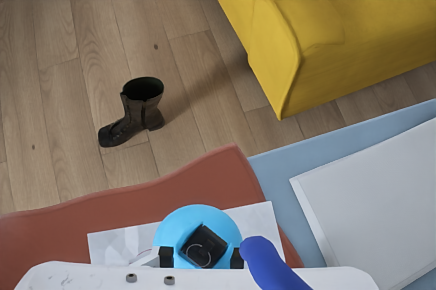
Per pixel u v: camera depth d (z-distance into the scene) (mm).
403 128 538
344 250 468
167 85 1543
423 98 1599
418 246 473
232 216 481
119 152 1436
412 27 1095
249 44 1268
